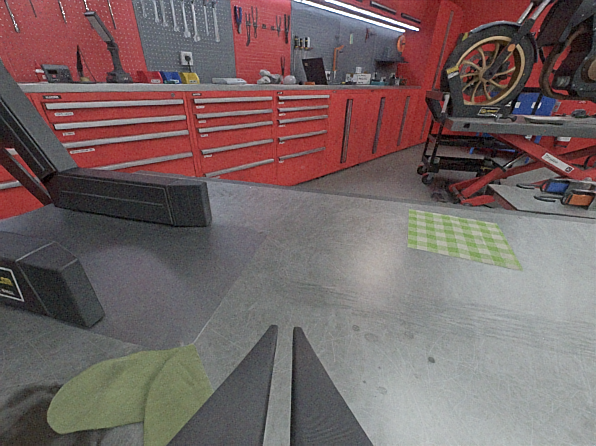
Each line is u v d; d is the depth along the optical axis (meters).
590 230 0.557
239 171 2.202
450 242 0.502
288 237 0.512
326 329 0.323
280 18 2.450
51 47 1.511
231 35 2.193
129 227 0.535
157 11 1.792
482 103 2.035
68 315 0.310
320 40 2.878
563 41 1.672
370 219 0.585
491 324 0.334
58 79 1.438
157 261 0.437
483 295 0.380
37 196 0.646
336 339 0.311
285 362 0.284
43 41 1.482
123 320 0.330
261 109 2.136
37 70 1.286
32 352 0.290
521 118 2.078
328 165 3.056
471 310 0.354
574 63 1.791
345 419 0.071
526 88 2.308
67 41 1.547
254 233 0.523
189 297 0.366
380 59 3.774
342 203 0.660
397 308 0.355
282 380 0.267
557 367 0.284
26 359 0.283
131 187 0.509
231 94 1.909
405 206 0.650
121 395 0.247
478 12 4.003
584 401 0.254
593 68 1.692
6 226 0.531
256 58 2.449
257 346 0.107
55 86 1.264
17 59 1.454
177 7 1.863
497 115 1.871
